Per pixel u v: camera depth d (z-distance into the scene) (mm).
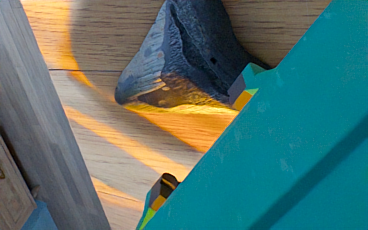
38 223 2097
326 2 182
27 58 1520
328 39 66
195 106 242
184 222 81
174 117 277
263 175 62
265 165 63
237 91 124
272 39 206
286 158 58
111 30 260
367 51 54
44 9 282
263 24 204
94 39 273
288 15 195
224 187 73
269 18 201
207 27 200
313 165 51
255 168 65
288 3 192
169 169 313
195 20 202
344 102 52
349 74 55
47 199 2158
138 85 259
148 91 255
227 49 203
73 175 1857
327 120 54
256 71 122
